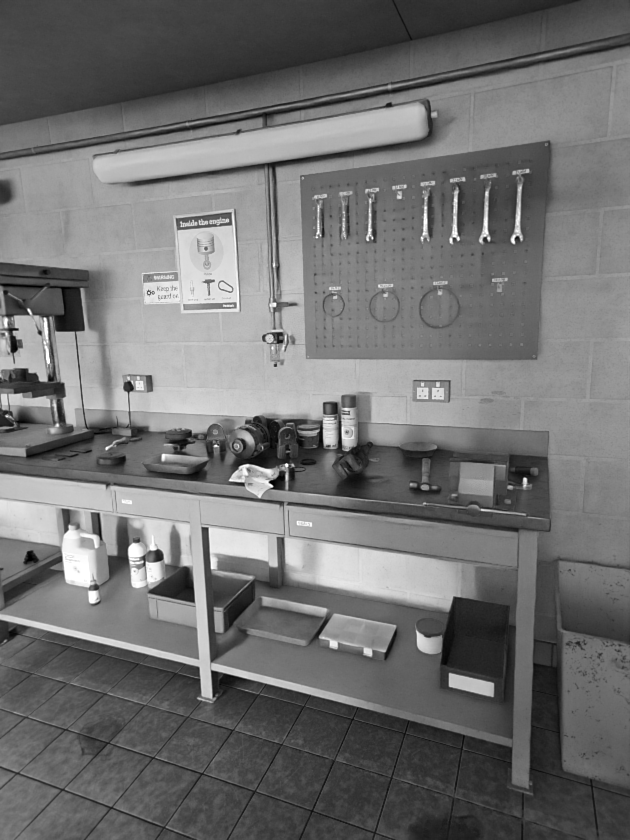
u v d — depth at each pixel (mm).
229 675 2306
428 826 1624
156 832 1635
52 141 2760
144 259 2690
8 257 3011
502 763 1836
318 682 2002
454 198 2054
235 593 2615
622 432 2049
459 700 1895
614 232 1941
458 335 2171
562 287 2032
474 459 1512
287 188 2353
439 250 2139
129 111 2568
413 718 1844
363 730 1988
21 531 3390
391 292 2208
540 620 2294
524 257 2033
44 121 2756
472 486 1478
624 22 1830
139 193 2631
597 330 2016
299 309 2436
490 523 1589
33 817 1703
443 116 2076
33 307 2464
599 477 2106
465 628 2245
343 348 2360
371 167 2177
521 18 1931
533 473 1896
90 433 2718
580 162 1941
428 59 2060
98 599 2591
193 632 2340
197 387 2715
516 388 2157
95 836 1632
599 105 1892
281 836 1607
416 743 1924
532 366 2120
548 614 2279
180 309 2667
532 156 1965
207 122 2380
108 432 2850
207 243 2538
